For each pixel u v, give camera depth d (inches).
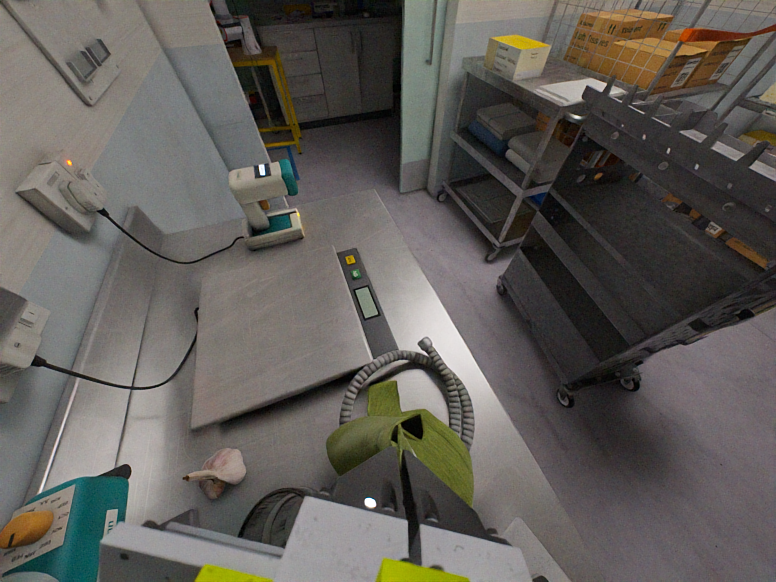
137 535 3.38
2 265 13.24
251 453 15.32
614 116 28.41
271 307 19.24
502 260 72.30
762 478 43.04
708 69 52.47
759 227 21.36
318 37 98.18
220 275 21.09
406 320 20.62
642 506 40.97
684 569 36.88
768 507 40.86
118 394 16.45
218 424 16.24
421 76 65.66
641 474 43.41
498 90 70.15
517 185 55.01
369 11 107.92
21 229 14.59
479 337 58.39
